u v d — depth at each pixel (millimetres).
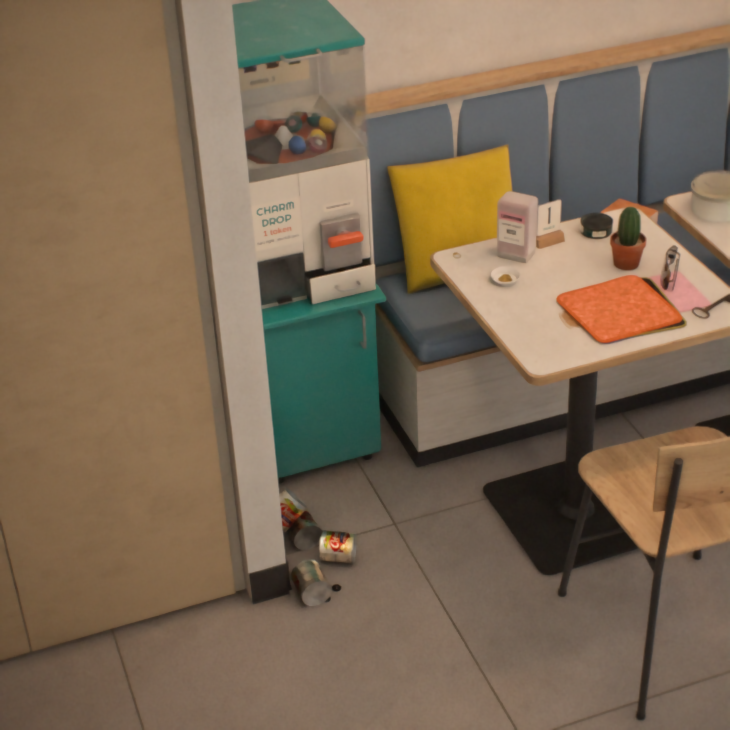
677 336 3373
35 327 3141
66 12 2797
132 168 3022
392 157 4034
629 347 3344
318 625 3684
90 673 3579
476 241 4066
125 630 3695
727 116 4394
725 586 3746
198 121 2982
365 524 3993
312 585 3699
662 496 3039
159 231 3124
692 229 3788
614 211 3867
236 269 3205
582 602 3717
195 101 2955
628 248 3566
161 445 3432
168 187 3076
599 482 3402
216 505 3591
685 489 3037
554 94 4128
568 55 4149
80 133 2940
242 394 3394
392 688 3503
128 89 2926
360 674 3543
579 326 3422
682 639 3600
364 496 4090
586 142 4236
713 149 4407
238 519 3658
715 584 3754
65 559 3511
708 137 4380
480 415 4110
